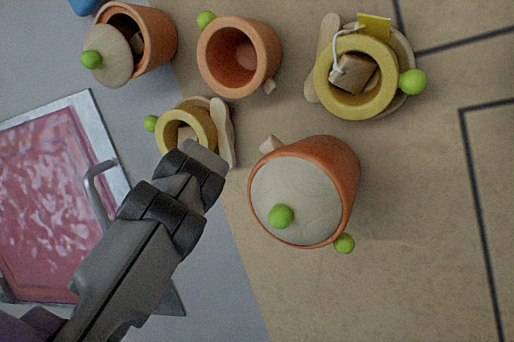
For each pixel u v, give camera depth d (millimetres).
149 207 95
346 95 275
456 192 290
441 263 316
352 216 336
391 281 343
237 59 317
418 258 324
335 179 254
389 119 292
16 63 456
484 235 293
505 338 316
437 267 319
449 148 281
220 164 139
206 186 119
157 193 97
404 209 313
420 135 287
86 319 70
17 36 439
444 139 280
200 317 482
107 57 313
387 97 251
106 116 424
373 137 302
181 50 350
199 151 137
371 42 243
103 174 456
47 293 618
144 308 80
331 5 280
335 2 278
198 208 113
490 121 263
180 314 491
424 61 267
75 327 68
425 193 301
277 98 326
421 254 321
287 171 258
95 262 81
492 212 285
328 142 292
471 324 325
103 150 440
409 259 328
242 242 403
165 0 338
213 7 321
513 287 298
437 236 309
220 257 427
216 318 469
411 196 307
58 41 414
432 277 324
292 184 255
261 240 391
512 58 245
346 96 274
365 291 359
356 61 256
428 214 306
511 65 247
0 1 430
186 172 118
